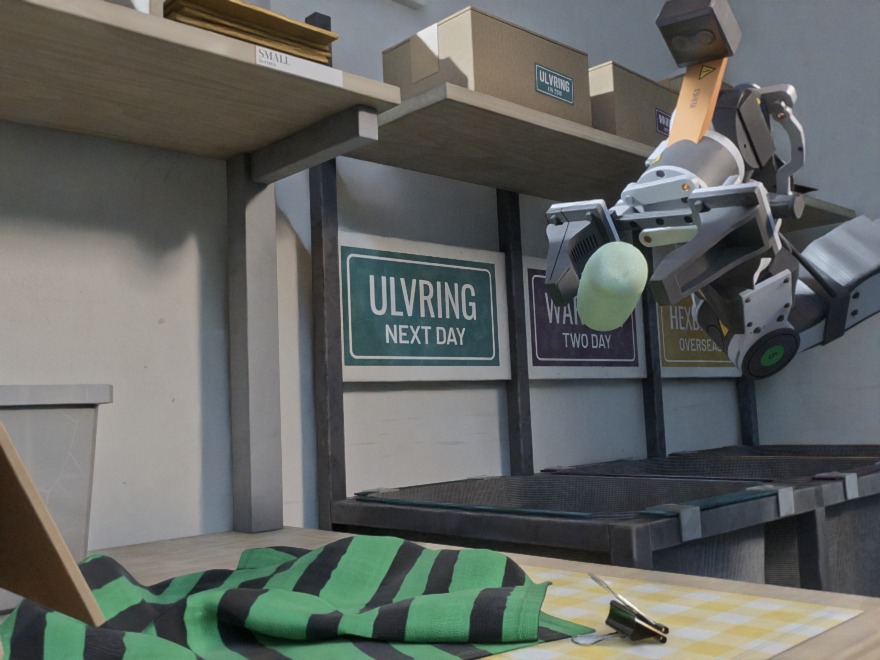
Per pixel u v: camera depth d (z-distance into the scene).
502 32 1.015
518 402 1.252
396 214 1.180
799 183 1.722
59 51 0.671
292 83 0.757
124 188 0.918
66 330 0.861
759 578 0.913
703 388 1.683
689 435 1.631
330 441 1.016
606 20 1.584
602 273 0.473
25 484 0.233
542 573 0.619
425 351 1.152
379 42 1.191
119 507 0.879
